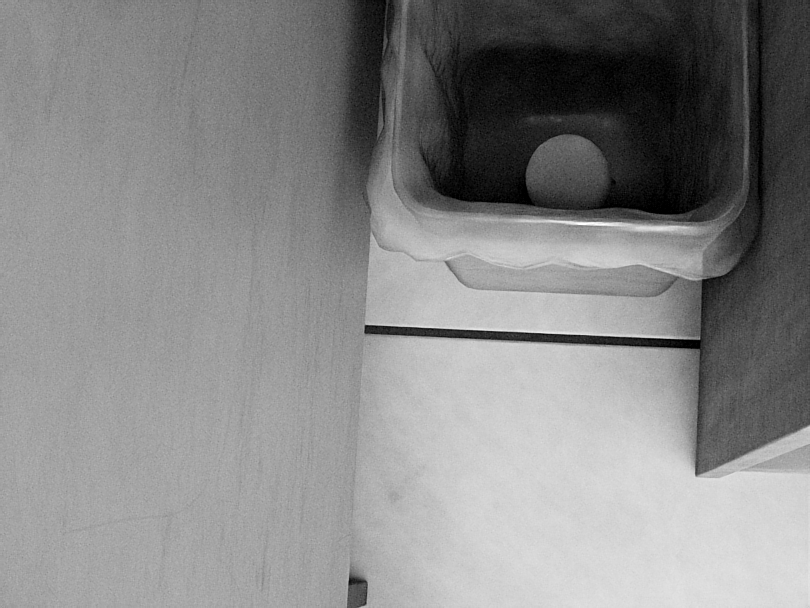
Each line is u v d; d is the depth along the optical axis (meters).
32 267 0.309
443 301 0.981
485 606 0.944
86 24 0.335
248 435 0.549
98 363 0.359
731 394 0.777
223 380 0.502
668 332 0.962
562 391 0.963
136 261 0.390
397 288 0.986
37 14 0.302
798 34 0.588
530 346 0.970
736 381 0.759
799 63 0.585
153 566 0.417
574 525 0.947
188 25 0.430
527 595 0.942
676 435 0.950
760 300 0.683
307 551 0.699
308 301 0.673
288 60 0.595
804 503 0.934
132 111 0.378
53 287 0.323
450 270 0.984
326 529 0.758
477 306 0.978
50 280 0.321
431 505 0.959
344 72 0.751
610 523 0.945
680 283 0.967
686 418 0.951
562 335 0.970
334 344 0.760
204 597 0.483
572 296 0.973
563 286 0.931
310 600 0.713
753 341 0.701
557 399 0.962
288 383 0.630
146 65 0.388
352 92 0.784
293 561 0.660
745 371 0.725
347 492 0.835
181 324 0.441
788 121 0.613
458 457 0.962
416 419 0.969
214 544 0.497
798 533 0.931
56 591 0.330
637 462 0.950
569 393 0.962
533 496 0.953
